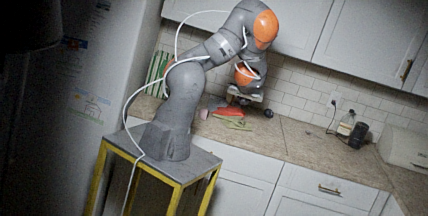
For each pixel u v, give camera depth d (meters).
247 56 2.215
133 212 2.699
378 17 2.554
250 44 2.145
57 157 2.423
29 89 2.308
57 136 2.383
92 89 2.288
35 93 2.313
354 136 2.887
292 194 2.591
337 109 3.067
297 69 2.995
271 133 2.739
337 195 2.577
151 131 2.053
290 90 3.044
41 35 0.515
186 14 2.602
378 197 2.566
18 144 2.411
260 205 2.626
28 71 2.277
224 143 2.514
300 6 2.560
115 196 2.661
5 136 2.401
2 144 2.417
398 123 3.075
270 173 2.557
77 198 2.497
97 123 2.346
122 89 2.280
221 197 2.633
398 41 2.591
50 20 0.530
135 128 2.310
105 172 2.457
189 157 2.190
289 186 2.576
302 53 2.636
